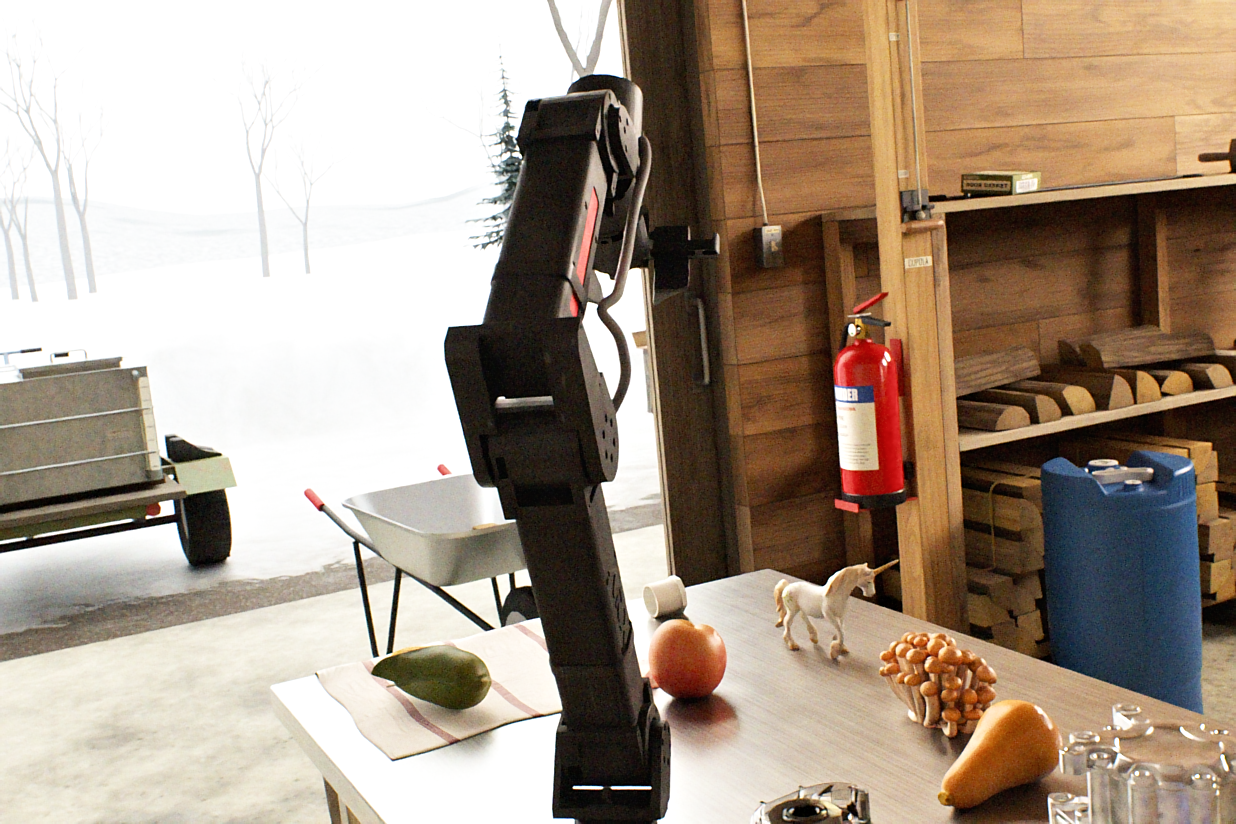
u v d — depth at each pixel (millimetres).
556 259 842
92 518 5229
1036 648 3481
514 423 836
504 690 1430
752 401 3518
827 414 3634
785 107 3497
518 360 823
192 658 4587
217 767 3580
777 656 1461
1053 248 3969
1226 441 4384
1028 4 3856
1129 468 3209
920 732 1219
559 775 969
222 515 5835
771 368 3538
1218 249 4301
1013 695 1287
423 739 1309
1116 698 1256
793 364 3570
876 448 3129
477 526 4376
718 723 1284
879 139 3162
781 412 3563
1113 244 4081
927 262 3183
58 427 5259
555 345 795
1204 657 3723
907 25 3080
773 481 3571
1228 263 4327
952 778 1055
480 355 833
